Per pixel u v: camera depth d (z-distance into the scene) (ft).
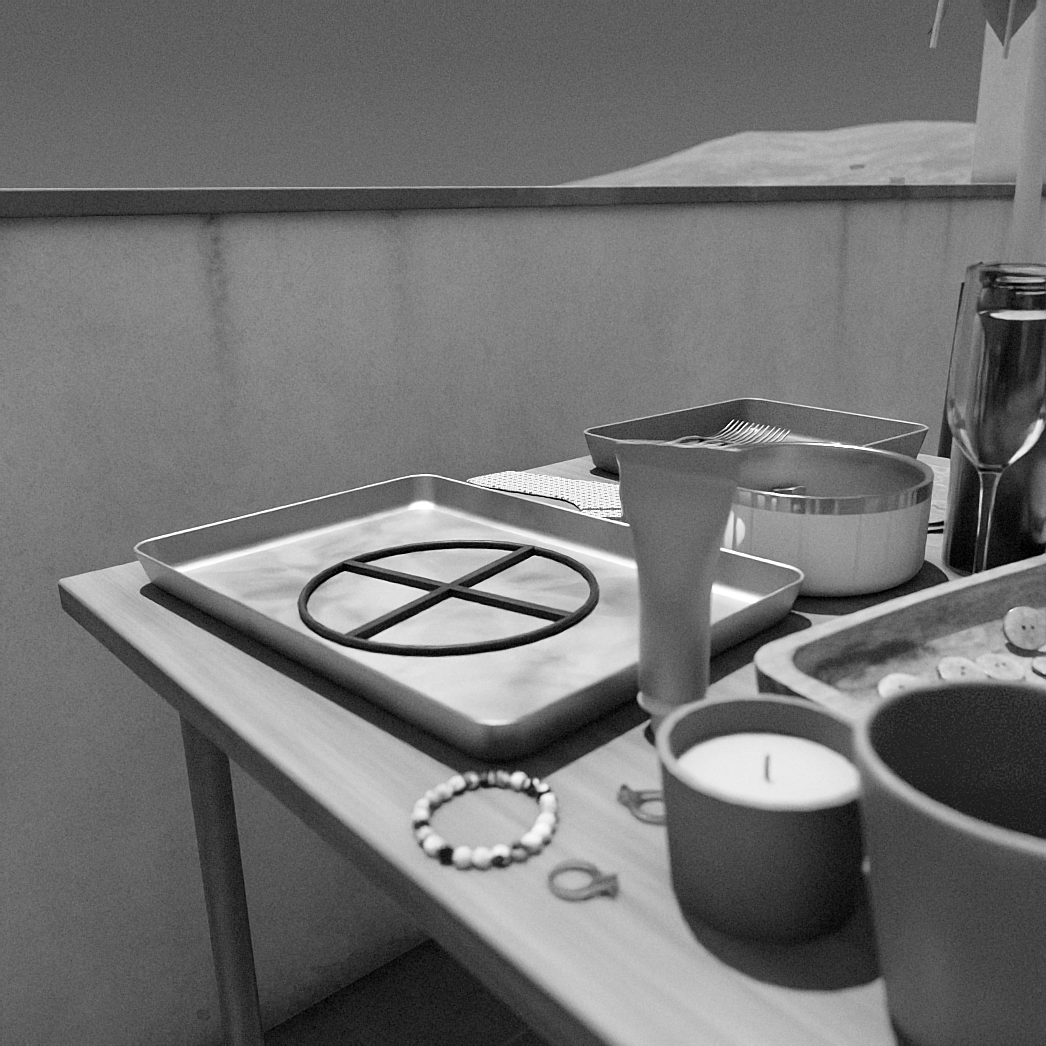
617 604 2.181
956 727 1.141
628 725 1.695
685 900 1.244
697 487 1.541
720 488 1.529
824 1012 1.084
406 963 4.570
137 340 3.279
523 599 2.222
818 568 2.170
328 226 3.634
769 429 3.778
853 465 2.569
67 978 3.583
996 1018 0.923
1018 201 5.255
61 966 3.559
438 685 1.827
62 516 3.240
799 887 1.152
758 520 2.194
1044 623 1.837
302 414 3.723
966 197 6.498
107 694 3.461
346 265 3.713
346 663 1.765
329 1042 4.145
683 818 1.195
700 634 1.579
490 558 2.491
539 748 1.609
